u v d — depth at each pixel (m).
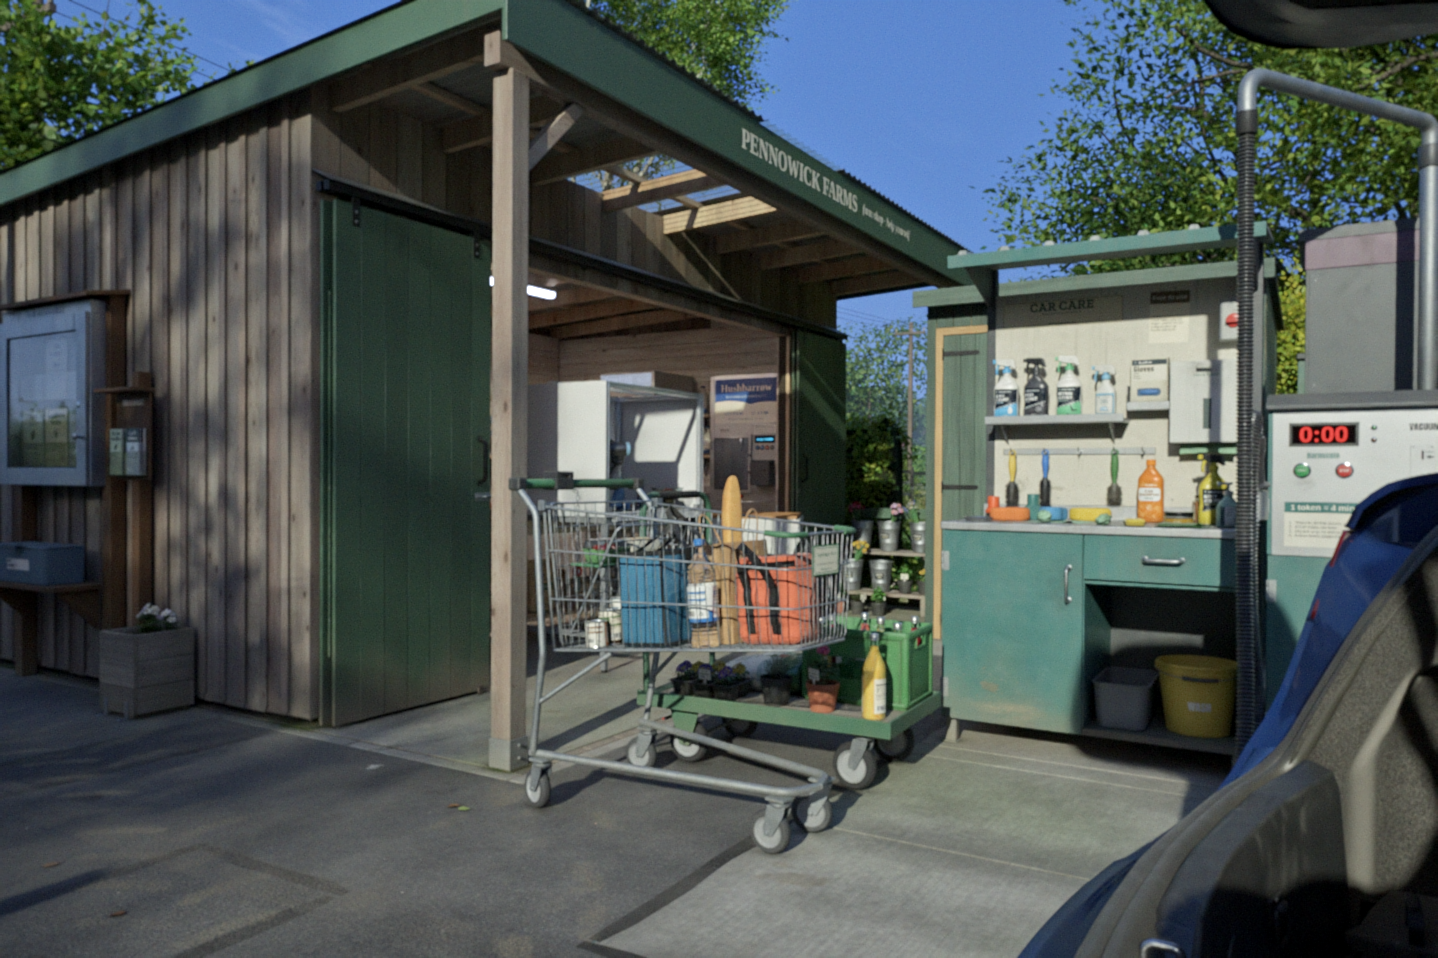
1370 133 9.924
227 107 4.222
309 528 4.152
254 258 4.327
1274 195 10.120
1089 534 3.828
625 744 3.971
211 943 2.266
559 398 5.501
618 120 4.114
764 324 7.461
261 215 4.278
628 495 6.467
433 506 4.582
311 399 4.149
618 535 6.460
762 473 8.032
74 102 8.493
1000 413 4.376
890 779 3.533
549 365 9.901
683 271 6.520
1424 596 1.182
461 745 3.921
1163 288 4.136
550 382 5.541
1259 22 1.316
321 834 2.957
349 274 4.175
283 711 4.225
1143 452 4.173
